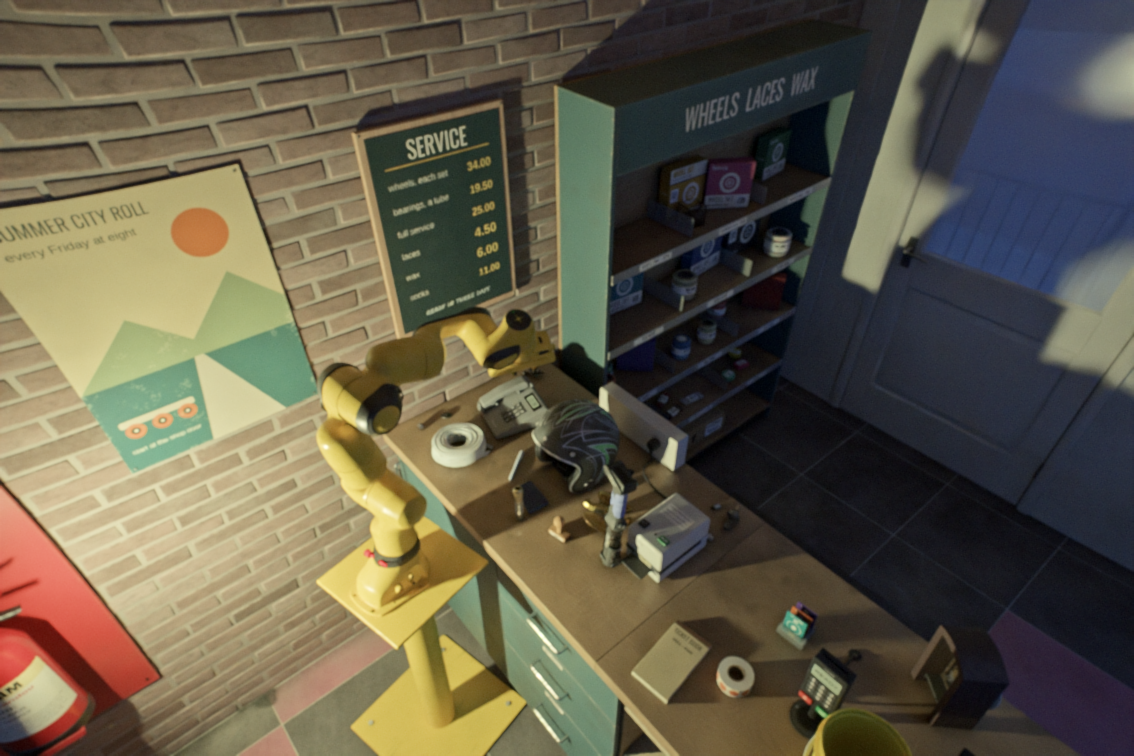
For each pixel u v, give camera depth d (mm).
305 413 2085
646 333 2590
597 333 2460
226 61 1509
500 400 2390
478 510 2058
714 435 3536
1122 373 2776
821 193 2982
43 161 1408
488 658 2717
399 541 1809
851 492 3412
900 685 1669
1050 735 1600
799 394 3990
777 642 1745
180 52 1452
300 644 2601
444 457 2167
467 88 1905
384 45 1705
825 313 3697
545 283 2484
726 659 1673
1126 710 2646
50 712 1846
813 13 2735
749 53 2356
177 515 1985
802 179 2908
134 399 1733
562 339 2666
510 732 2505
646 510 2065
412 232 1986
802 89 2470
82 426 1694
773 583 1877
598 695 1865
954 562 3105
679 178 2539
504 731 2508
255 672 2520
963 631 1536
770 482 3453
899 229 3187
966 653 1488
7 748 1866
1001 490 3379
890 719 1608
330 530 2406
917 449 3633
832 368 3817
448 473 2174
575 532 1998
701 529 1875
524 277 2402
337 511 2378
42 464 1686
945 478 3496
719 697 1636
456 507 2067
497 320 2420
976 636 1523
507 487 2130
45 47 1344
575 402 2055
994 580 3038
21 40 1326
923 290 3237
